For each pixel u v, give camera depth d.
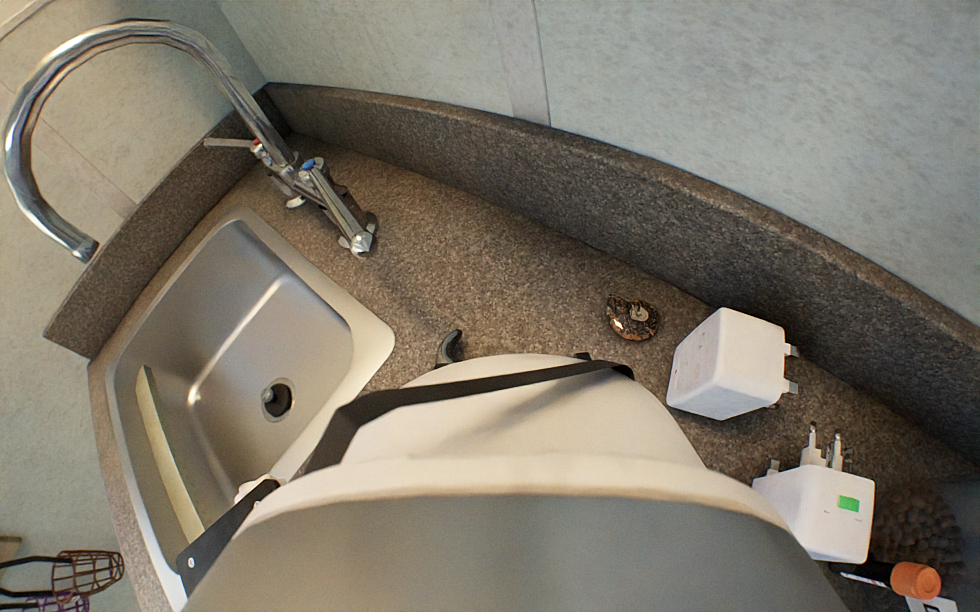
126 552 0.237
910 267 0.125
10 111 0.116
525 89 0.227
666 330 0.254
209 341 0.522
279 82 0.468
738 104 0.143
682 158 0.194
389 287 0.329
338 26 0.278
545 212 0.307
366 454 0.051
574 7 0.156
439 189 0.381
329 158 0.474
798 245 0.160
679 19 0.128
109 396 0.354
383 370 0.288
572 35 0.172
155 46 0.324
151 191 0.408
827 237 0.155
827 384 0.202
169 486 0.313
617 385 0.063
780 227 0.165
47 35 0.209
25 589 0.340
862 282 0.141
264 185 0.489
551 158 0.246
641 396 0.063
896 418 0.173
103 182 0.351
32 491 0.350
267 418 0.460
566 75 0.198
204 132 0.453
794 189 0.154
